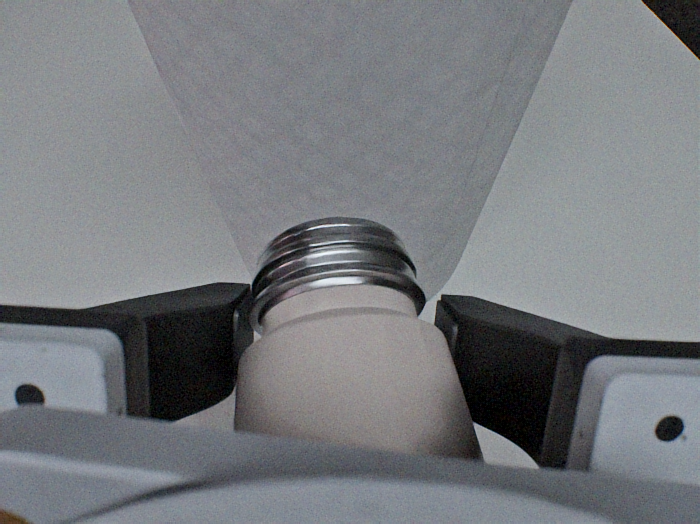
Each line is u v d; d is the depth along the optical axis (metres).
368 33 0.086
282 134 0.113
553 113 0.292
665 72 0.309
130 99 0.300
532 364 0.087
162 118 0.293
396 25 0.085
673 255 0.247
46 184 0.271
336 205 0.136
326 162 0.119
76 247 0.252
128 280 0.243
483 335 0.094
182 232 0.256
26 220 0.260
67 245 0.253
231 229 0.196
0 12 0.343
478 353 0.095
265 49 0.091
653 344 0.051
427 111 0.106
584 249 0.249
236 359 0.101
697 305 0.235
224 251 0.250
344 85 0.097
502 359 0.092
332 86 0.097
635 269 0.244
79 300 0.238
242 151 0.125
